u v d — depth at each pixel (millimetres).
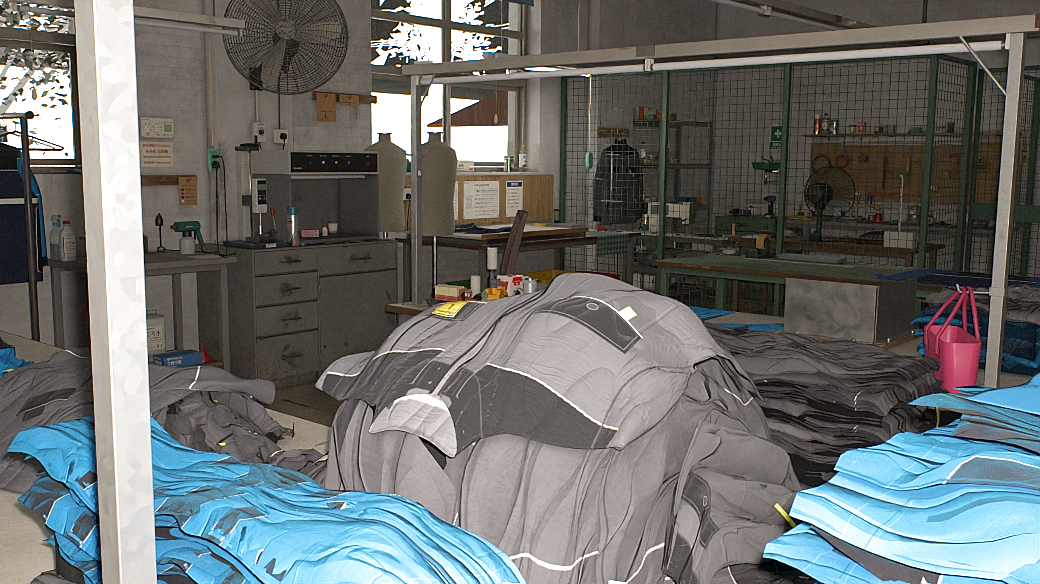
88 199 839
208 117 6141
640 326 1371
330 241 6244
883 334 3650
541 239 7367
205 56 6098
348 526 968
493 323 1405
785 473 1564
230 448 2090
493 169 8373
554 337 1317
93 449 1265
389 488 1289
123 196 836
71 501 1278
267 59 5760
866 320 3603
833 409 2579
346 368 1479
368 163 6407
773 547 865
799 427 2626
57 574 1370
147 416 872
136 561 877
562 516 1217
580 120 8951
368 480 1309
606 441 1232
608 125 9074
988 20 2822
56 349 3426
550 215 8741
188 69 6033
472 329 1403
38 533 1759
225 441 2088
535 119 8557
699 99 10421
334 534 956
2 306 5353
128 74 829
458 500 1278
